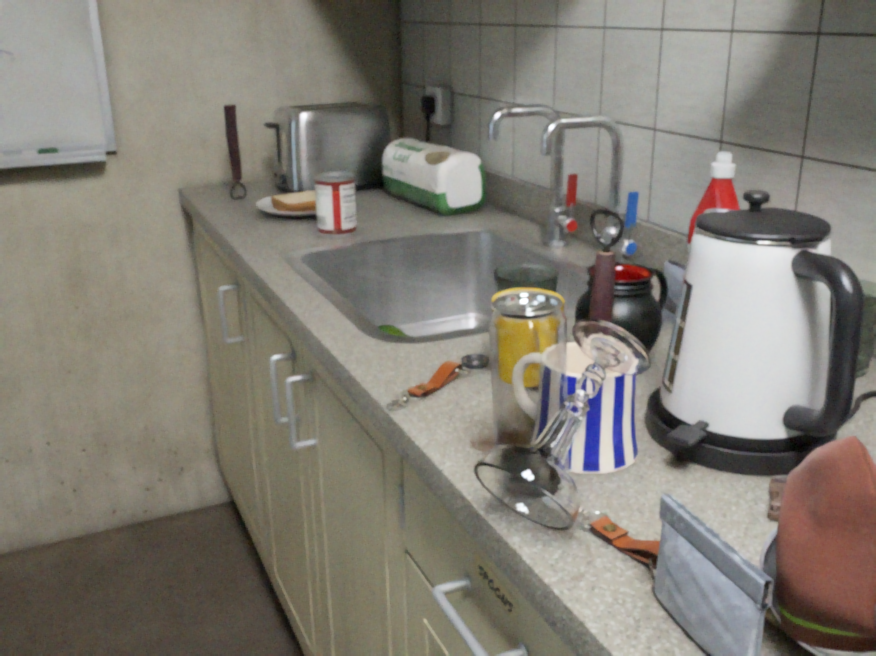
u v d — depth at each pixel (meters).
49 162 1.916
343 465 1.217
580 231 1.589
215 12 2.038
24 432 2.153
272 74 2.136
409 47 2.183
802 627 0.540
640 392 0.969
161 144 2.079
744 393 0.786
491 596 0.813
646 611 0.620
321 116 1.944
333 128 1.962
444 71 2.023
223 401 2.136
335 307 1.254
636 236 1.439
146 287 2.168
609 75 1.455
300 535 1.552
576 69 1.539
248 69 2.109
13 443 2.151
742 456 0.791
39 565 2.182
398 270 1.620
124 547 2.250
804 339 0.775
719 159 1.120
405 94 2.252
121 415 2.243
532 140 1.713
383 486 1.059
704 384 0.805
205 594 2.066
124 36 1.973
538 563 0.675
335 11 2.153
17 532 2.224
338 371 1.077
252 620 1.976
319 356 1.148
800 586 0.522
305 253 1.529
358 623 1.276
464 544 0.854
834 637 0.524
